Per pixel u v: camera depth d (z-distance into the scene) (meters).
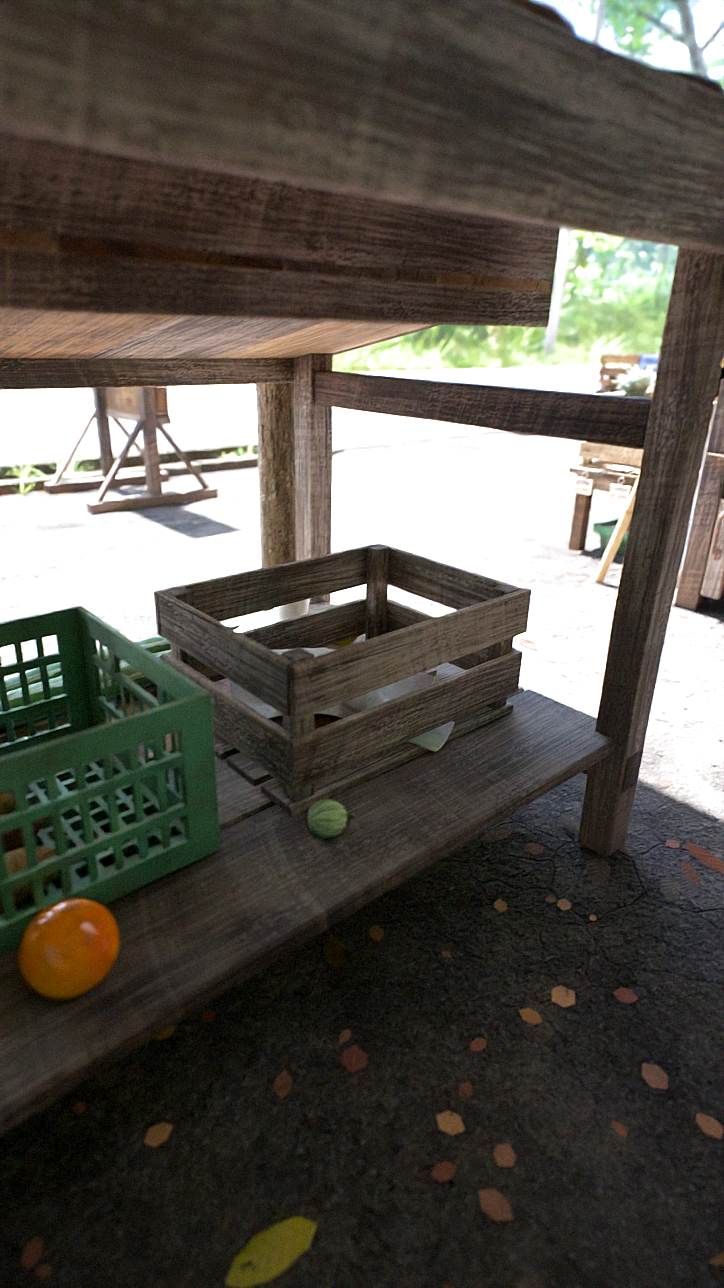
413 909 1.017
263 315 0.760
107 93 0.347
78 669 0.965
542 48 0.510
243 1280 0.625
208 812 0.774
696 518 2.078
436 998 0.884
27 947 0.611
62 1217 0.667
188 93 0.370
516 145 0.521
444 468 4.275
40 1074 0.575
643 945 0.969
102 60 0.342
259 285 0.748
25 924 0.672
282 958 0.934
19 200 0.592
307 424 1.414
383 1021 0.854
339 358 12.444
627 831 1.188
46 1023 0.615
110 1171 0.702
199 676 0.977
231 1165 0.708
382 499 3.462
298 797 0.877
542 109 0.527
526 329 17.149
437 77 0.462
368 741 0.912
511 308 1.000
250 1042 0.826
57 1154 0.716
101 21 0.337
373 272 0.833
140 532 2.814
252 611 1.120
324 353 1.380
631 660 1.009
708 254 0.819
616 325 20.470
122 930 0.708
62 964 0.602
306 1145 0.726
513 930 0.986
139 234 0.658
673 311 0.861
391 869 0.794
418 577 1.200
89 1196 0.683
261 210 0.725
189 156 0.380
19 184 0.589
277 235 0.744
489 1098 0.773
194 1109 0.756
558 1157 0.722
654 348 18.680
